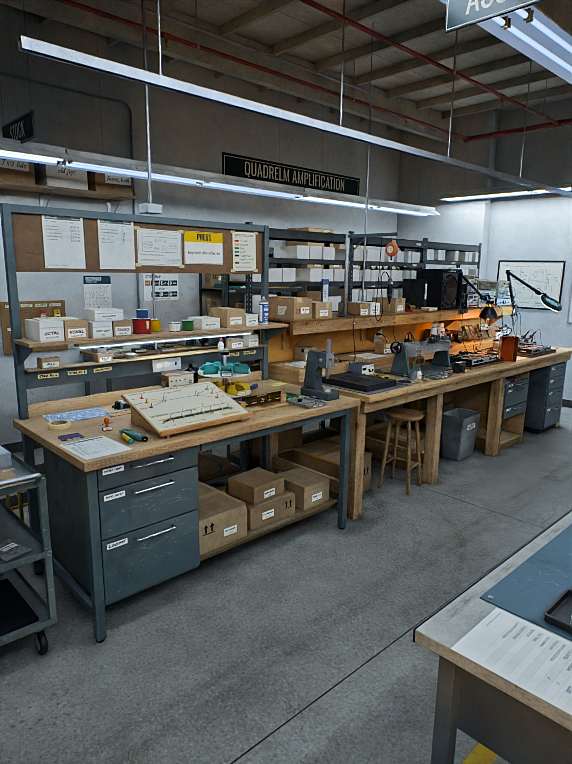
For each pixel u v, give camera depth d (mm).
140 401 2820
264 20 4726
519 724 1226
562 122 6092
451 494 4301
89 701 2195
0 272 4772
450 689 1242
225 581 3054
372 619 2740
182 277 6028
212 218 6172
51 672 2348
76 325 2831
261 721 2111
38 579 3044
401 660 2454
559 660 1160
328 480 3678
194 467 2749
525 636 1235
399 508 4032
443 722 1269
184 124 5749
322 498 3667
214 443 2810
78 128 5025
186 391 3032
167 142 5650
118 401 3168
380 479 4388
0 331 4848
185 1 4225
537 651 1187
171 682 2302
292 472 3789
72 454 2390
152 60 5401
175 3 4262
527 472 4804
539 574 1488
